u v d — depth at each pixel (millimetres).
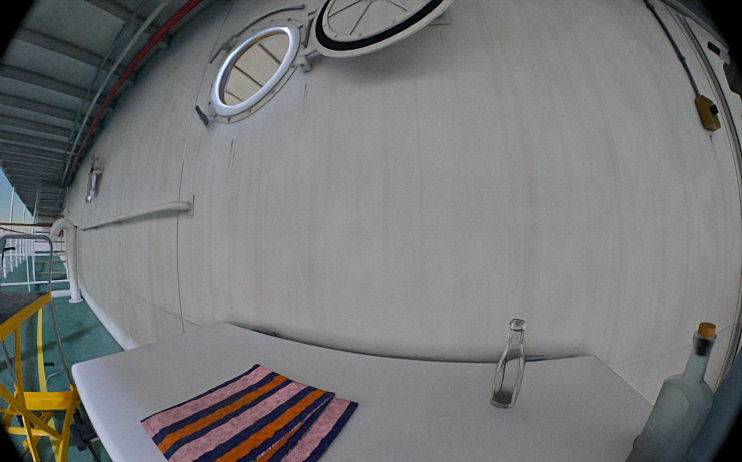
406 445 226
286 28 631
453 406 298
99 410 140
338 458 204
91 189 1419
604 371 272
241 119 681
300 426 245
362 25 445
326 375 403
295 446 210
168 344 414
